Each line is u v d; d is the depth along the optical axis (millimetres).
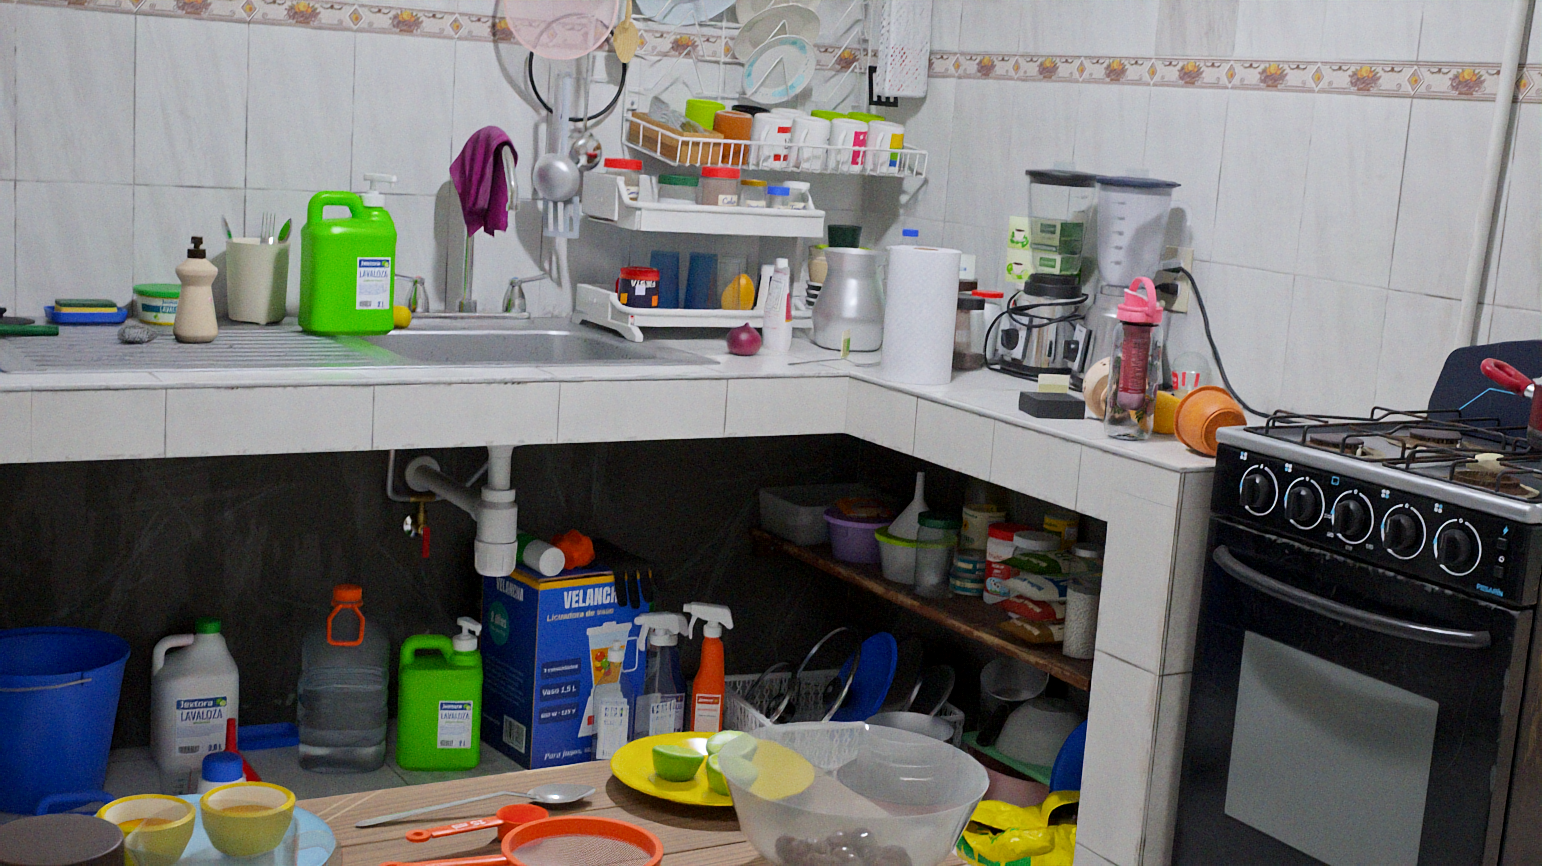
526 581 3552
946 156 3978
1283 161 3168
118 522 3474
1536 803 2309
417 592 3805
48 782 3200
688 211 3573
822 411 3347
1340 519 2413
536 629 3530
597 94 3808
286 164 3512
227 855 1340
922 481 3789
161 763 3445
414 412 2953
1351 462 2430
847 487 4302
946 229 3989
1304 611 2508
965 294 3679
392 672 3809
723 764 1526
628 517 4023
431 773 3535
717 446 4105
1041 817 3217
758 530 4157
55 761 3194
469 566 3854
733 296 3741
